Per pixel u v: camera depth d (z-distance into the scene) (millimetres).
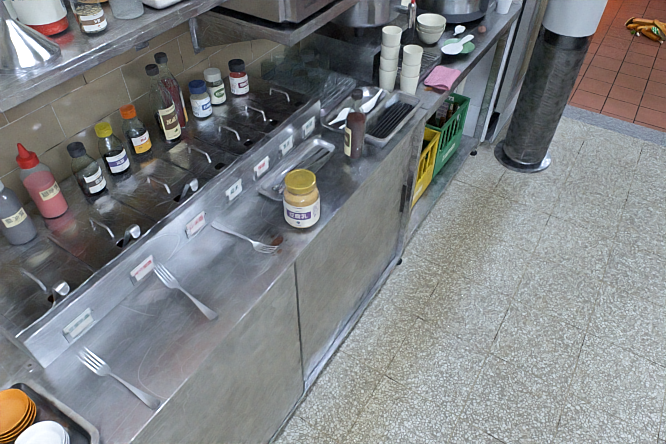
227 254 1179
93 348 999
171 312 1061
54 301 956
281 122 1394
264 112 1425
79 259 1036
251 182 1343
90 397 926
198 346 1003
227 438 1270
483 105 2609
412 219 2296
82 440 869
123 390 936
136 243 1073
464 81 2501
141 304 1076
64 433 834
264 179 1351
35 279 960
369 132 1503
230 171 1248
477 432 1720
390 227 1897
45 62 826
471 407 1783
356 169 1409
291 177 1176
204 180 1210
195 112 1404
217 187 1219
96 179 1147
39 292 969
